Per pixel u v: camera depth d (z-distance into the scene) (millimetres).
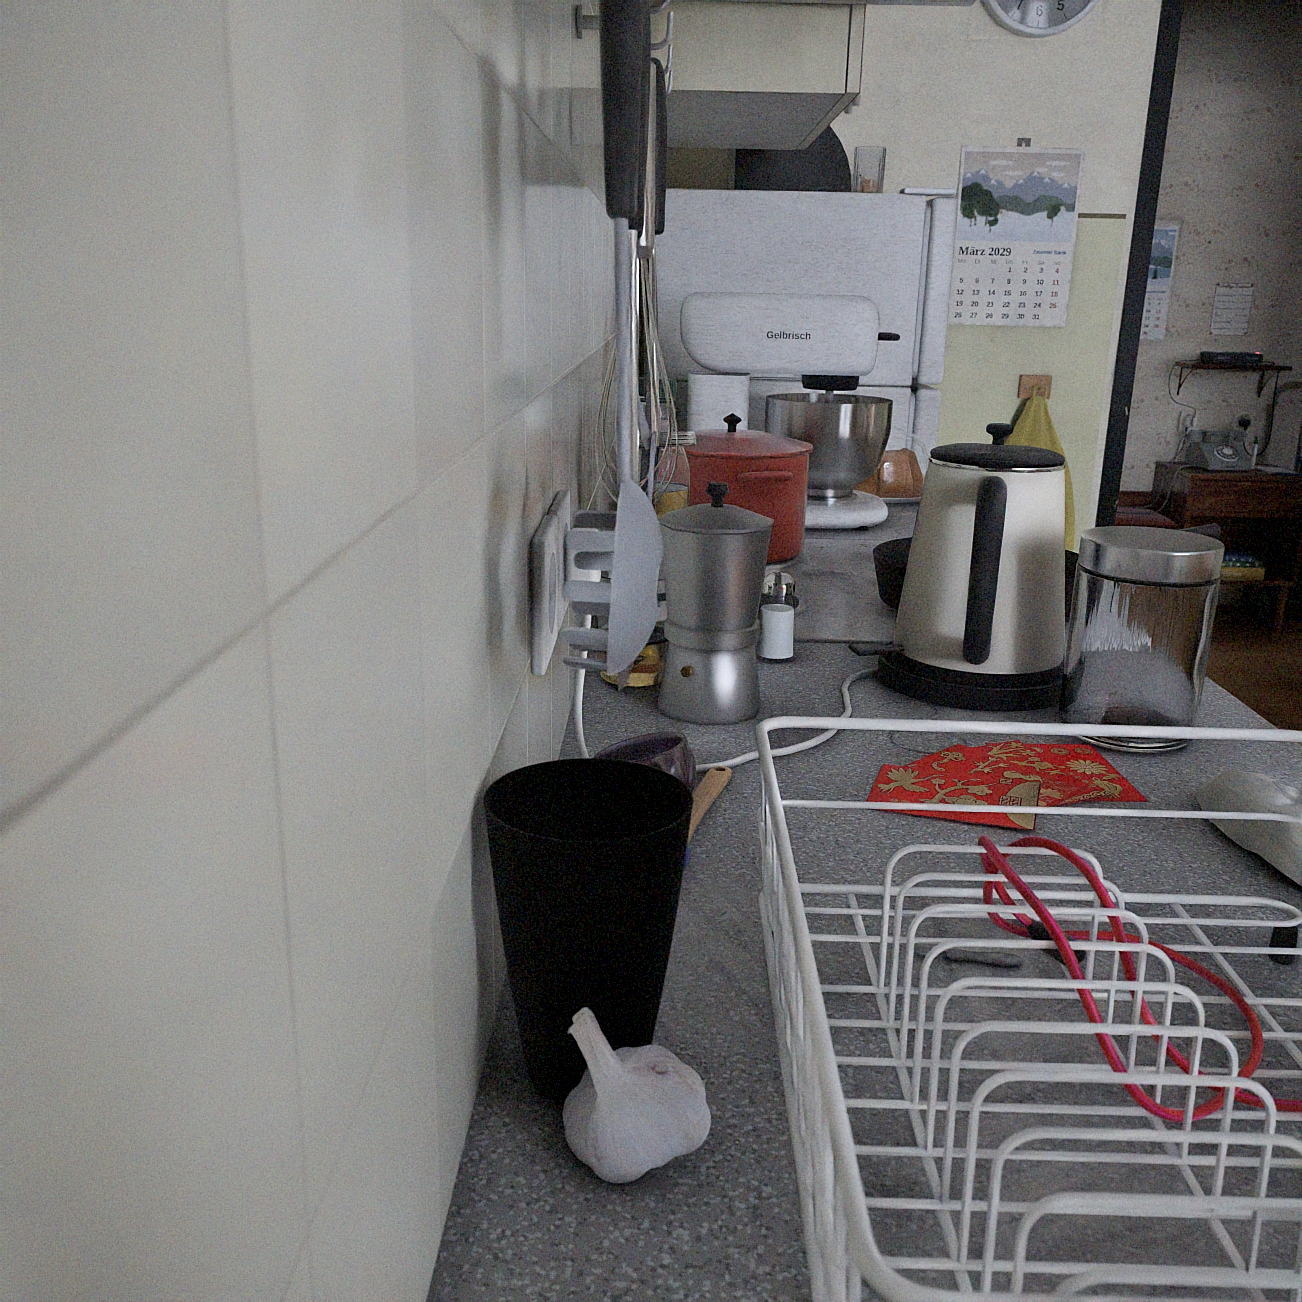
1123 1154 497
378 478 339
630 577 495
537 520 758
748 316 1869
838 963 678
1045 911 517
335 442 294
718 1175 514
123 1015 185
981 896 712
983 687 1085
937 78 2962
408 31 361
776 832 546
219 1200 229
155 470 191
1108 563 971
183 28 198
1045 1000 648
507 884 515
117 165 176
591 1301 449
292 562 263
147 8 184
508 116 579
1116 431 3182
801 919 469
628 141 464
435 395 418
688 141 2258
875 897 753
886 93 2973
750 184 2533
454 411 456
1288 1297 458
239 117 224
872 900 749
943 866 796
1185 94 4559
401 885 384
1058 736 1036
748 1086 572
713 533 1083
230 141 220
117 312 177
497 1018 620
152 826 194
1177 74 4540
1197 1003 481
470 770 517
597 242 1274
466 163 467
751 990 650
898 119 2989
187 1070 211
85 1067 173
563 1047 533
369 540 331
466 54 461
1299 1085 582
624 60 454
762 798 670
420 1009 421
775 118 1927
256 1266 251
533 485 730
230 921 231
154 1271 199
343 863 312
